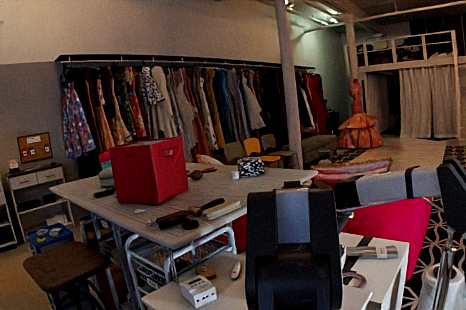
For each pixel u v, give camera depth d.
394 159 5.604
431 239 2.309
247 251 0.275
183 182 1.493
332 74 10.918
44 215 3.747
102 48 4.353
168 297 0.846
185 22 5.584
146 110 4.480
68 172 4.042
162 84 4.680
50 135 3.824
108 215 1.235
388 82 10.791
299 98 8.050
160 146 1.325
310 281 0.248
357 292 0.750
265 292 0.254
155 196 1.303
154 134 4.888
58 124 3.908
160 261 2.674
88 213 4.280
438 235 2.346
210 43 6.113
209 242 2.999
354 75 8.042
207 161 2.719
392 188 0.541
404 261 1.161
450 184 0.433
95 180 2.085
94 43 4.244
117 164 1.364
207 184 1.612
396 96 10.688
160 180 1.319
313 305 0.249
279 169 1.777
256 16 7.288
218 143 5.691
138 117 4.382
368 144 7.120
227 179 1.676
